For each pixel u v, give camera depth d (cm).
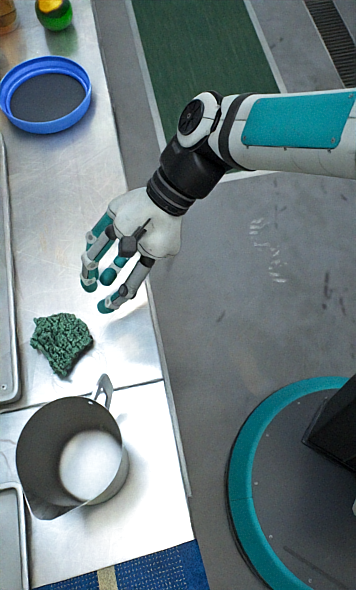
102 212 85.7
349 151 37.2
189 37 230.6
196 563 61.2
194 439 152.9
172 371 162.4
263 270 177.2
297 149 41.7
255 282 175.3
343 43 225.6
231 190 192.7
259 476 123.0
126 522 64.6
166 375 77.8
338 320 168.0
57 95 97.3
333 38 227.2
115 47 229.9
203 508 144.4
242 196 191.3
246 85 215.9
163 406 70.9
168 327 169.1
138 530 64.1
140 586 60.6
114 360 74.1
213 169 55.0
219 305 172.0
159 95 215.3
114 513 65.1
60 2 100.2
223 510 144.0
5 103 96.3
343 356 162.5
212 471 148.7
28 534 64.4
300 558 114.9
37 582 62.0
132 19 237.4
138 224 58.2
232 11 237.3
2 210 85.9
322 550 115.5
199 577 60.6
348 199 188.9
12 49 104.3
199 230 185.4
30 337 73.9
